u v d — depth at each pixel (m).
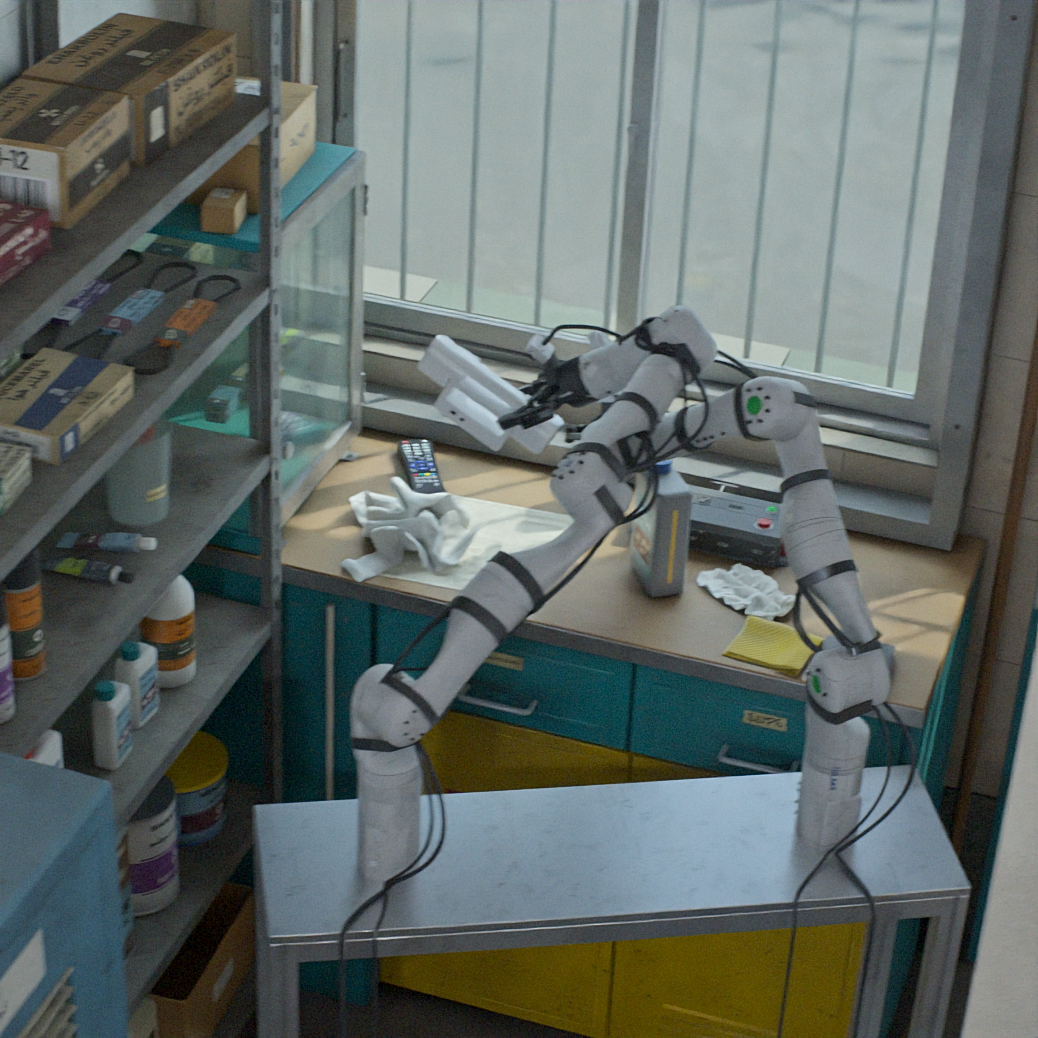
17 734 3.498
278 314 4.063
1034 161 4.159
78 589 3.808
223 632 4.298
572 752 4.408
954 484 4.397
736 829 3.921
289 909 3.718
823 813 3.841
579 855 3.853
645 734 4.299
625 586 4.340
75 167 3.441
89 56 3.705
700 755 4.283
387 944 3.708
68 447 3.533
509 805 3.949
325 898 3.743
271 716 4.481
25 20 3.931
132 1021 4.260
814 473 3.831
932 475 4.506
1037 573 4.531
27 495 3.451
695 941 4.526
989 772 4.769
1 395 3.582
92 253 3.402
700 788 4.004
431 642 4.353
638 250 4.560
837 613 3.798
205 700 4.132
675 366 3.846
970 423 4.330
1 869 2.850
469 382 4.062
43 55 3.976
